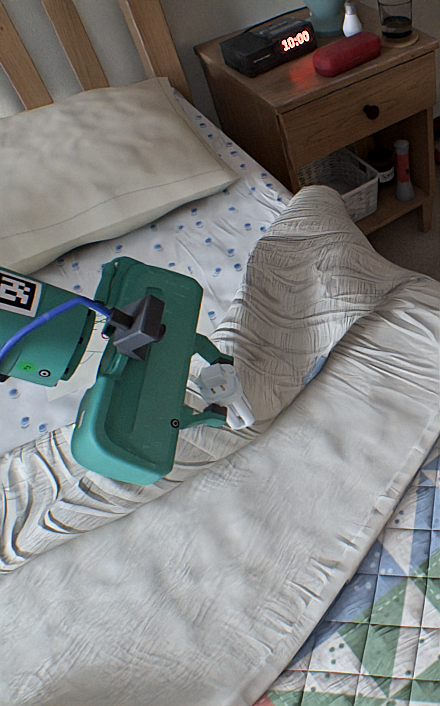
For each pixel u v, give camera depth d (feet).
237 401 1.874
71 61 4.028
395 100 4.702
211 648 1.866
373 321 2.704
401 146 5.338
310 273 2.695
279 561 2.054
